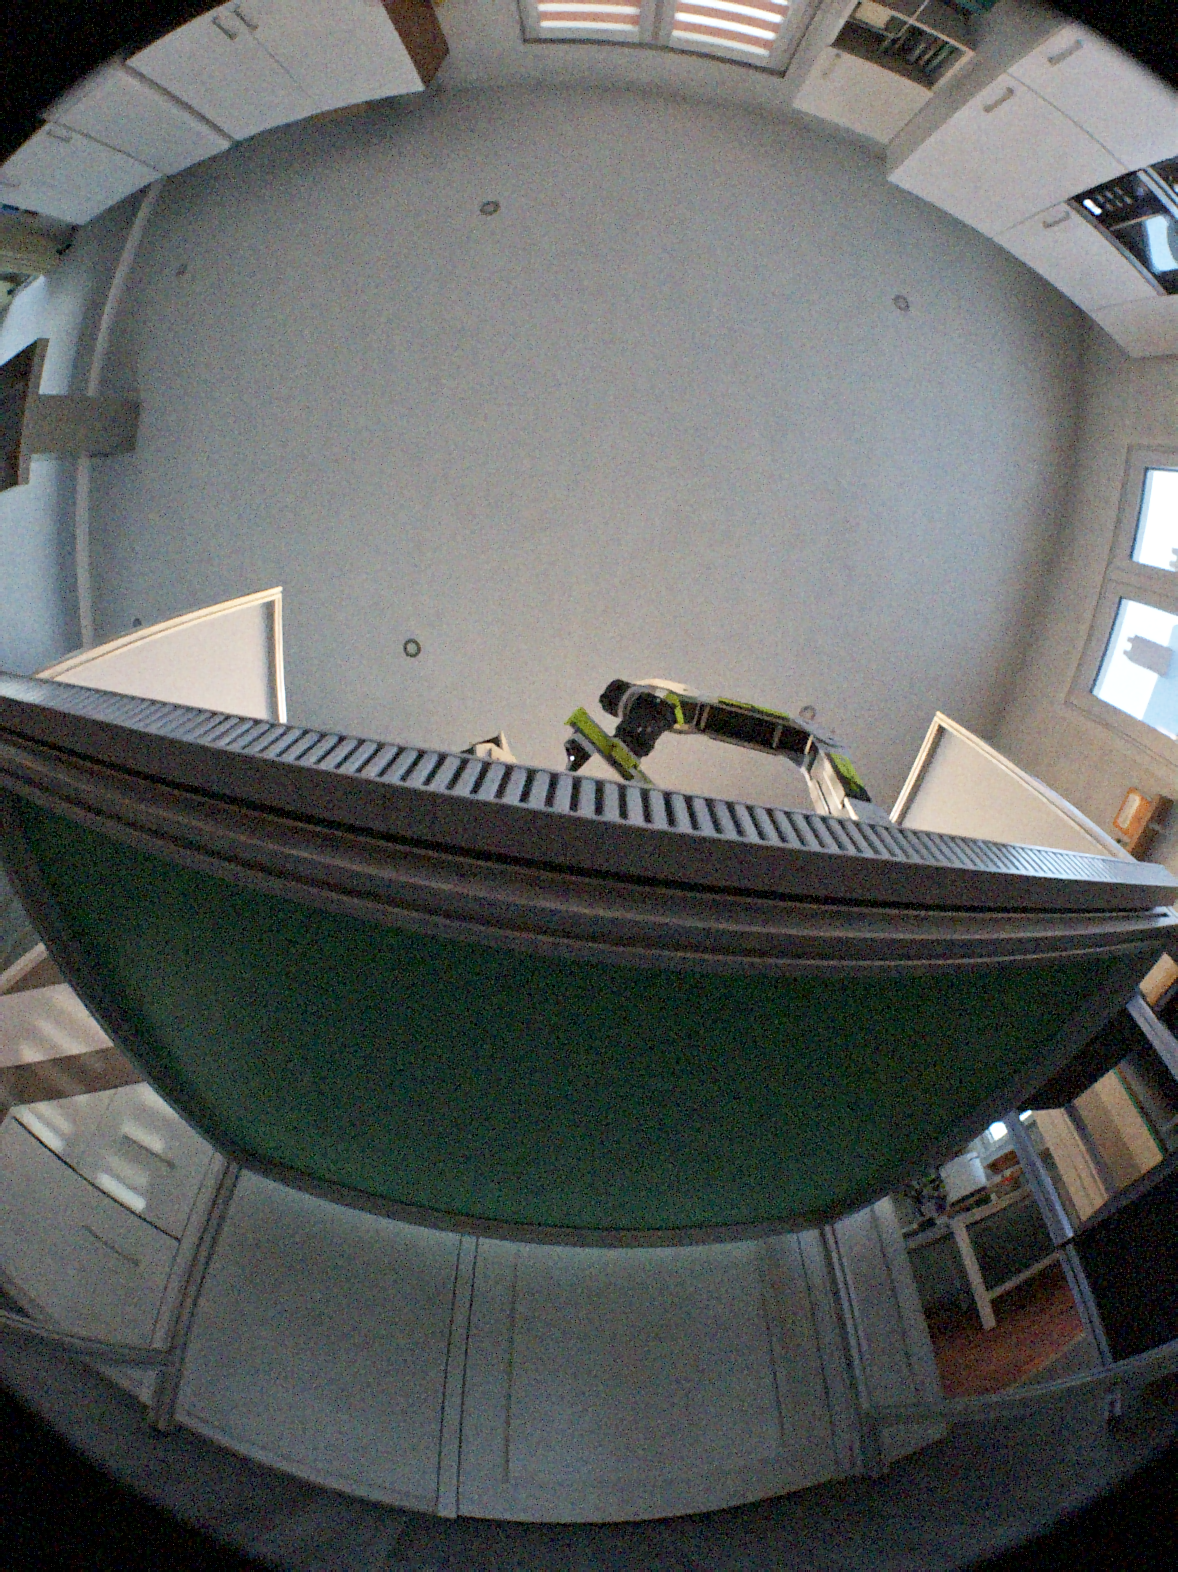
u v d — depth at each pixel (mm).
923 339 1349
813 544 1820
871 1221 816
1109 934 288
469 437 1597
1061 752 1735
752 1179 563
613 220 1155
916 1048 395
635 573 1876
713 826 255
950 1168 2525
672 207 1119
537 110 786
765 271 1265
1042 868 282
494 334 1398
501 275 1267
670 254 1242
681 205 1113
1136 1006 499
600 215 1141
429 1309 542
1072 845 543
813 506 1746
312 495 1640
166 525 1585
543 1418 357
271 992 332
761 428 1604
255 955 310
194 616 540
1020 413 1450
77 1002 773
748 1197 623
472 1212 664
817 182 988
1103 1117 962
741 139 887
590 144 926
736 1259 746
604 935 252
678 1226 720
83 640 1692
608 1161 489
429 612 1915
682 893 261
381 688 2056
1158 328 596
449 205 1057
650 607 1941
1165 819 1122
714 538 1814
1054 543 1737
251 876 223
